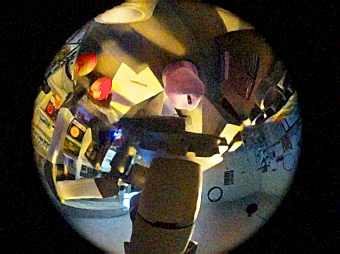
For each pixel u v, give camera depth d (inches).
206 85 6.02
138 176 6.09
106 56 2.66
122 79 6.01
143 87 7.26
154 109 3.36
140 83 6.68
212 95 6.89
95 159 11.45
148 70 5.37
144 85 6.76
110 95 7.38
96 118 14.14
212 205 56.65
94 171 25.35
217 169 89.57
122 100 9.05
